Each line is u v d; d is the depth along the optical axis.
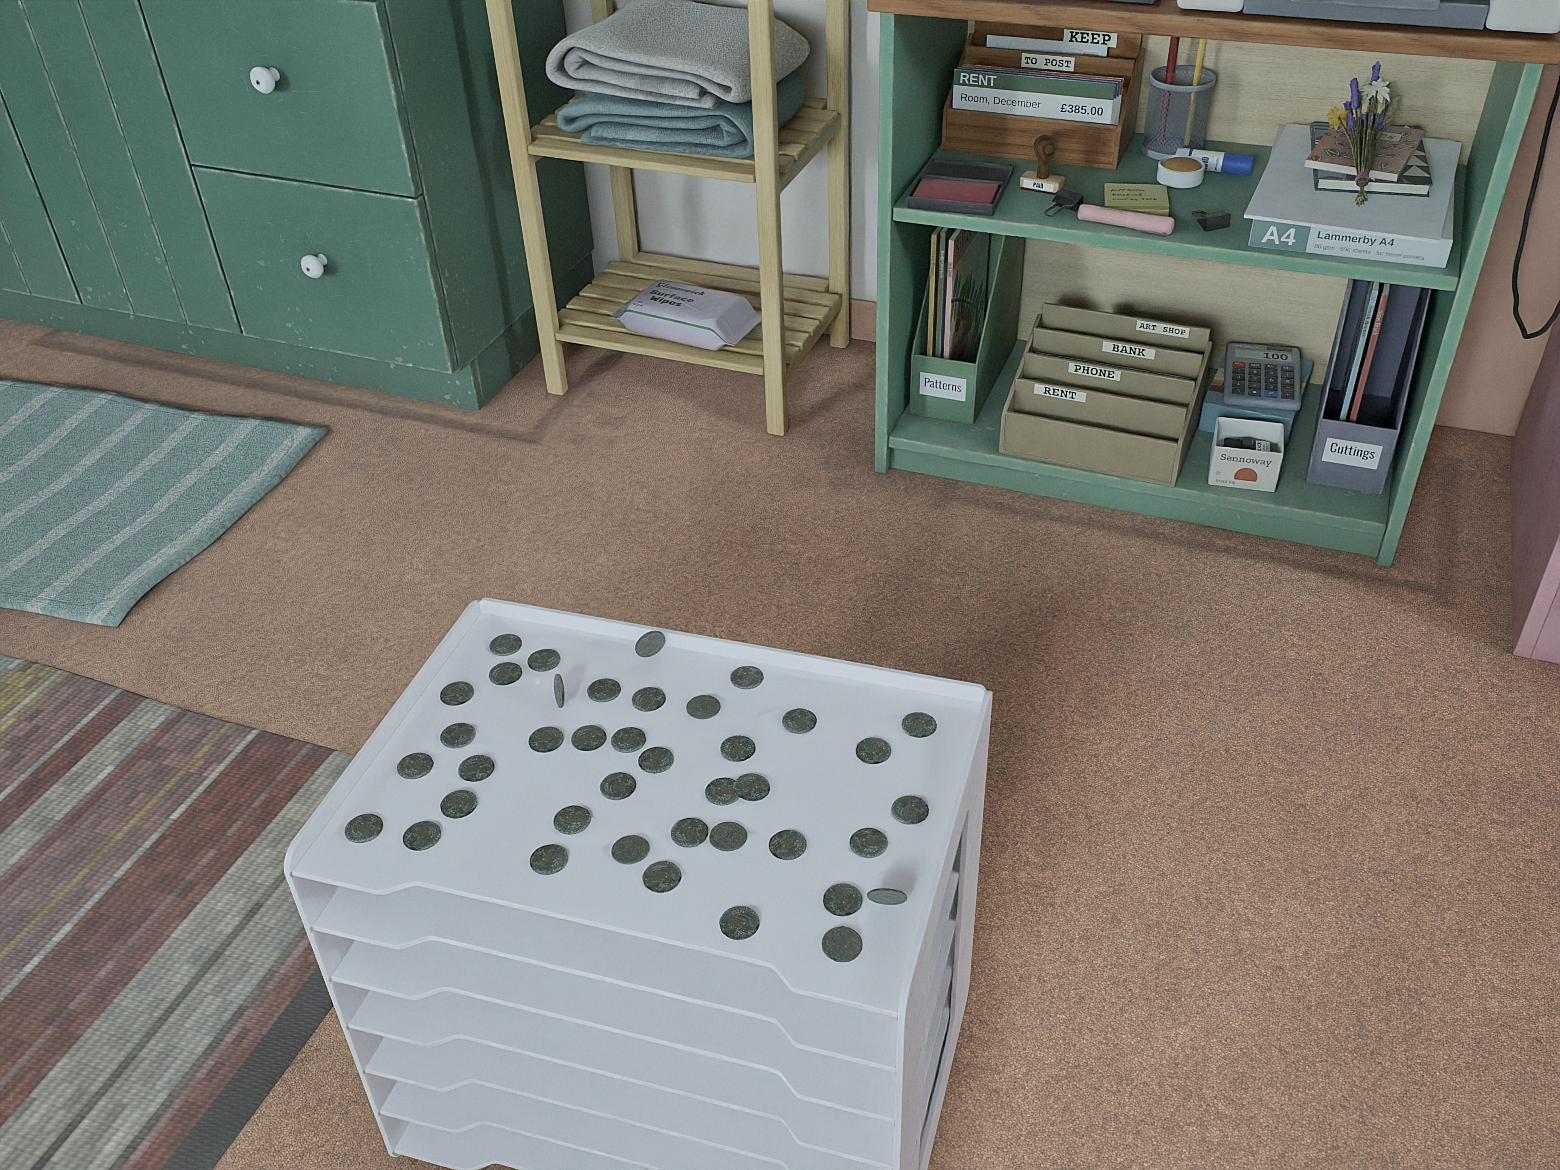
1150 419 1.956
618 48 1.968
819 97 2.211
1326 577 1.892
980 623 1.839
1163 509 1.998
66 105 2.143
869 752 1.107
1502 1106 1.295
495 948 1.052
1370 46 1.529
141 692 1.783
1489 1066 1.326
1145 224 1.767
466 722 1.151
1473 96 1.853
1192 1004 1.385
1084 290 2.203
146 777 1.661
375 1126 1.310
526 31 2.186
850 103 2.198
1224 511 1.965
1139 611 1.848
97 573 1.961
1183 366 1.982
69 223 2.290
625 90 1.993
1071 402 1.989
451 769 1.110
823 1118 1.074
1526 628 1.734
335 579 1.952
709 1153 1.188
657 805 1.074
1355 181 1.706
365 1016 1.157
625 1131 1.206
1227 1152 1.266
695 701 1.159
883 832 1.047
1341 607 1.843
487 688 1.182
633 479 2.122
